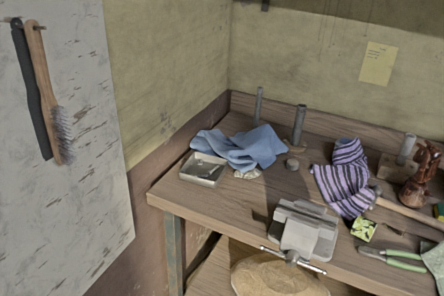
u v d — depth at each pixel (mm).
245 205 986
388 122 1223
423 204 990
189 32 1037
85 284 874
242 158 1152
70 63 632
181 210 978
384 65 1131
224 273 1561
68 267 792
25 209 629
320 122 1314
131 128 904
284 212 792
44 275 722
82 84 676
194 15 1035
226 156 1114
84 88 684
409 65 1096
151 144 1019
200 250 1752
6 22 492
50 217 696
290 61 1270
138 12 798
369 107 1227
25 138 587
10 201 591
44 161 642
